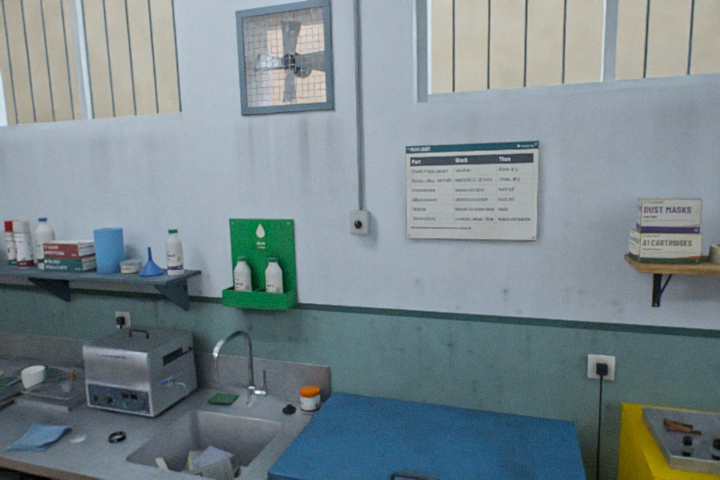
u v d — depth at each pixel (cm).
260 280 204.6
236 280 200.1
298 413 194.2
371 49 177.7
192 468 177.2
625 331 164.5
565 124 161.3
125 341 202.3
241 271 199.0
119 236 212.3
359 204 185.5
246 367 212.5
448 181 174.0
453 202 174.5
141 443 175.0
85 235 232.4
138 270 208.1
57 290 233.6
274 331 207.4
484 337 179.7
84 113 235.3
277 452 167.4
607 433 171.0
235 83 196.6
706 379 159.0
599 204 161.5
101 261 209.8
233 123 199.4
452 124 172.5
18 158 238.7
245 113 195.8
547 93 167.6
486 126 169.1
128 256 226.1
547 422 167.9
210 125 202.9
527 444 154.9
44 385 212.8
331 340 199.5
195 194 209.9
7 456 169.1
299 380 205.1
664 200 141.0
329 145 187.9
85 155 225.6
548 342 172.9
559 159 163.4
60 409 201.5
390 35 174.8
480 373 182.1
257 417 191.6
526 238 168.5
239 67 193.7
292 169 194.1
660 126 153.0
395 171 181.3
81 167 227.3
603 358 167.1
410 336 188.6
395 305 188.8
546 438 158.0
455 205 174.4
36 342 250.7
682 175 153.0
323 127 187.6
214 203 207.6
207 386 220.5
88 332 240.6
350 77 181.6
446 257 179.9
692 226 139.1
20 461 166.4
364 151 183.9
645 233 143.2
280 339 207.0
